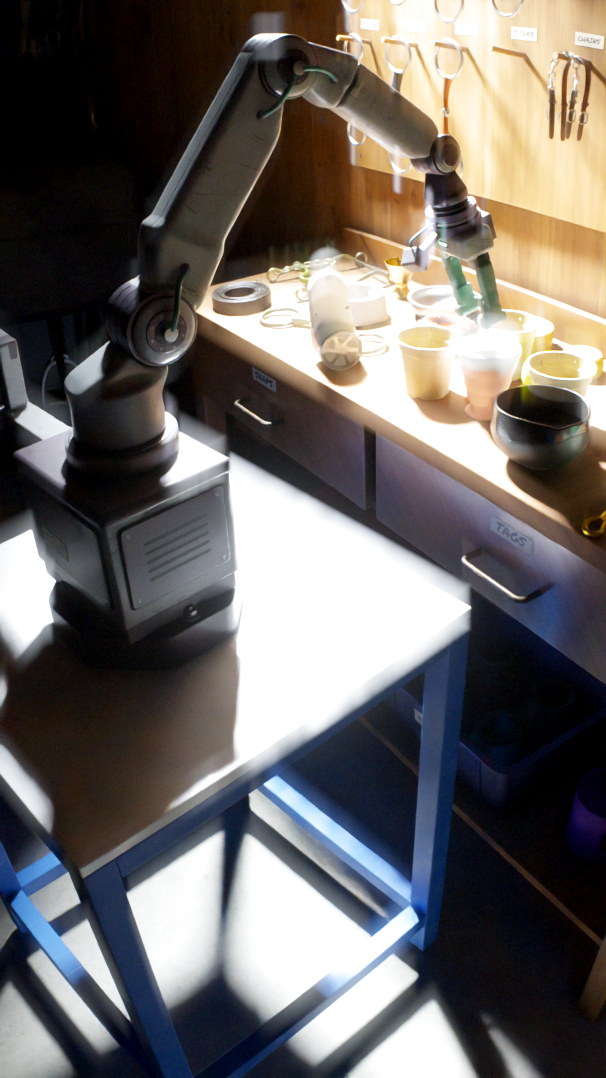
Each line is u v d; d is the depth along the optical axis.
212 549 0.983
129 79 2.545
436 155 0.998
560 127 1.252
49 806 0.834
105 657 0.991
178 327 0.898
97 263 2.294
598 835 1.329
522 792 1.481
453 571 1.235
